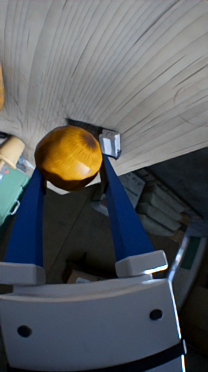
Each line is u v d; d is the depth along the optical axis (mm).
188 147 178
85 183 112
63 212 1812
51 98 201
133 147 237
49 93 191
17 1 51
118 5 56
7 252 66
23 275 59
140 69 113
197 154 1201
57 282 1632
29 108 245
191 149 178
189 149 180
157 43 80
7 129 381
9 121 327
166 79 111
